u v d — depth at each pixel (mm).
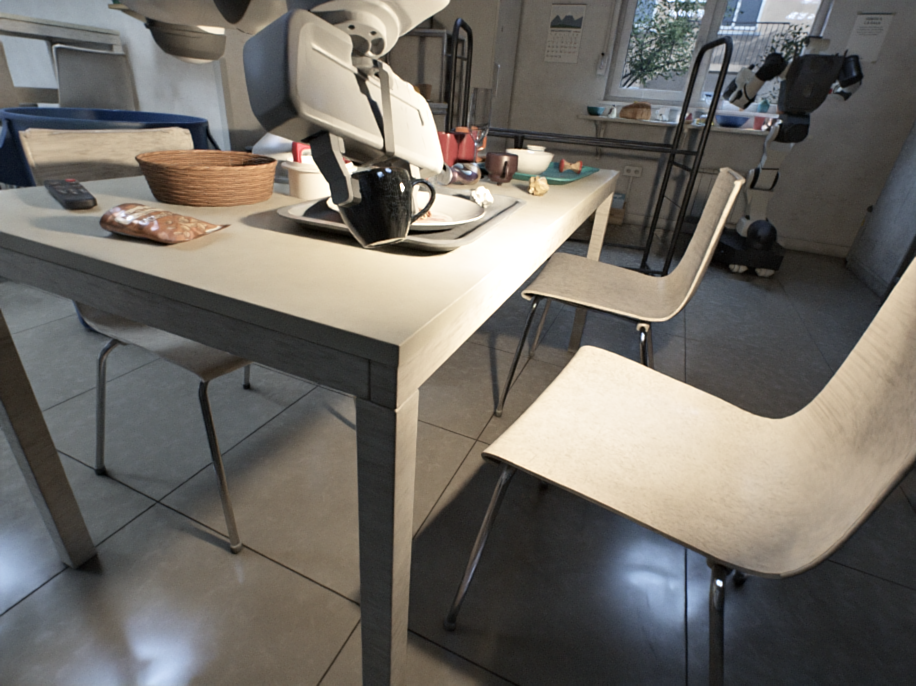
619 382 953
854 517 551
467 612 954
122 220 574
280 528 1099
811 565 543
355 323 417
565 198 1096
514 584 1017
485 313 602
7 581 937
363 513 499
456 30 2134
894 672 913
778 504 719
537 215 898
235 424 1420
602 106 4233
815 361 2123
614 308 1326
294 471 1266
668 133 4110
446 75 3628
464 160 1435
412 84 3457
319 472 1269
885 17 3317
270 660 846
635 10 3952
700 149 2165
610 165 4393
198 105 2473
